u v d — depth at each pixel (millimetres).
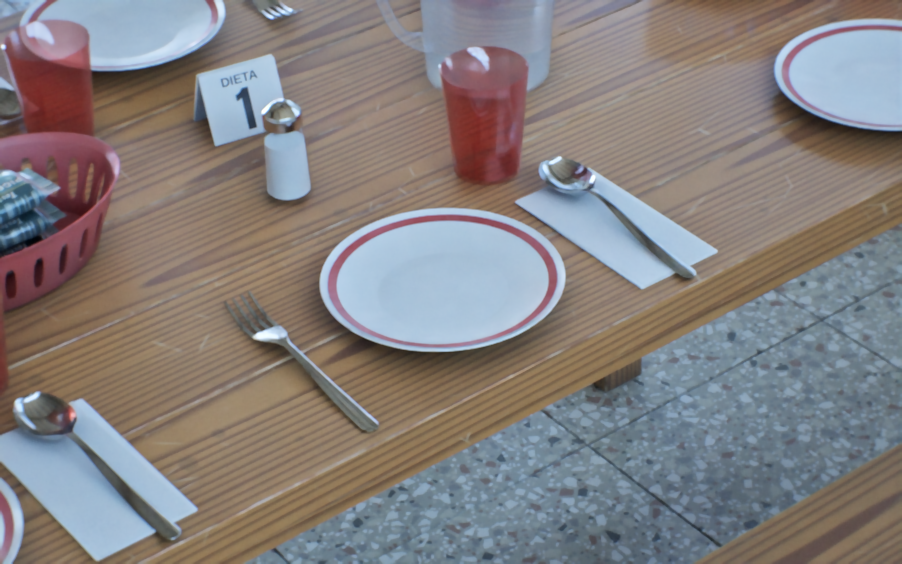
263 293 1735
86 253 1761
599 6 2098
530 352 1662
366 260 1747
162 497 1536
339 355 1667
